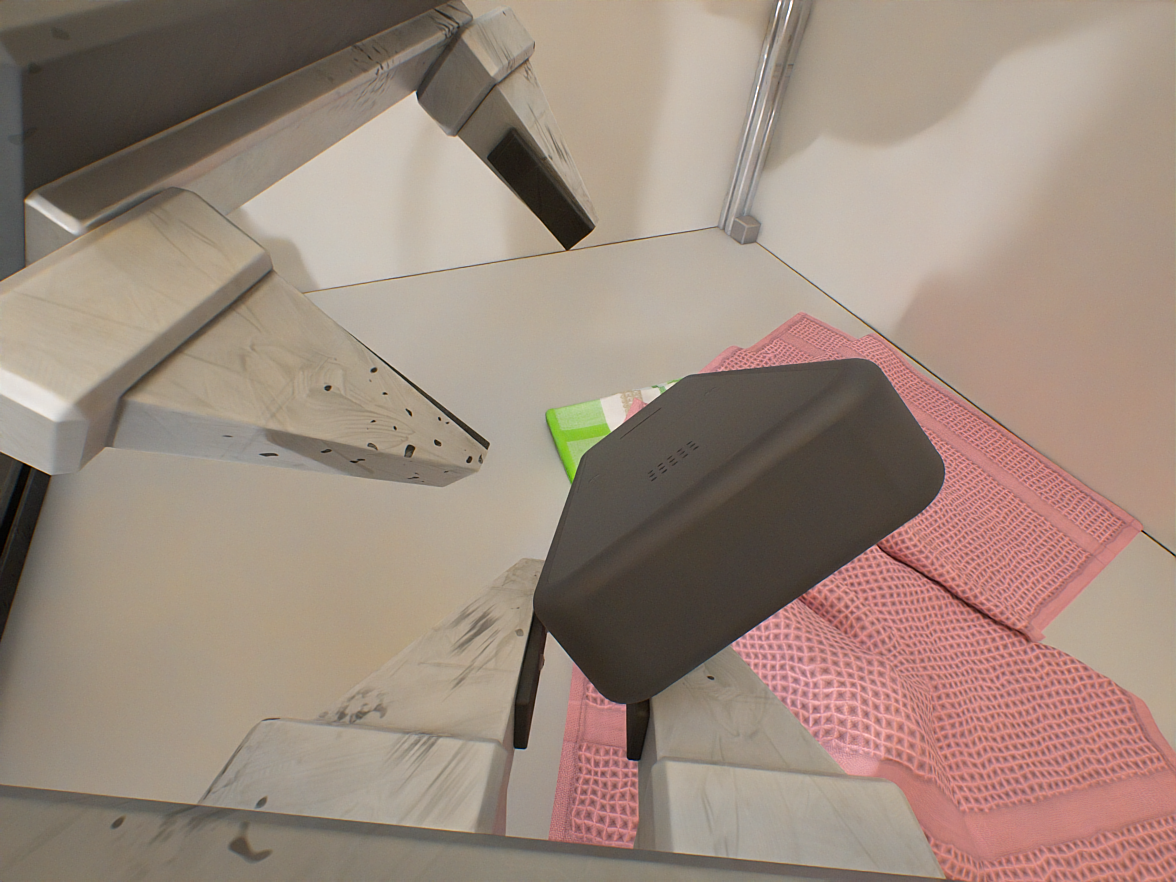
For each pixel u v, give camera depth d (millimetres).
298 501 363
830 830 51
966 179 443
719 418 81
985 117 417
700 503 56
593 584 58
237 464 382
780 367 84
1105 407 400
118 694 273
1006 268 435
